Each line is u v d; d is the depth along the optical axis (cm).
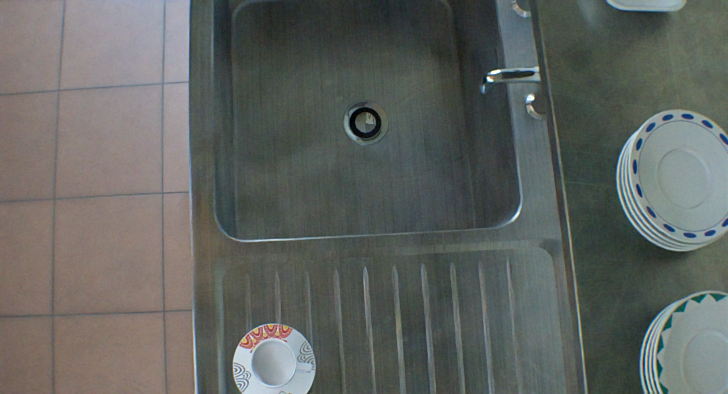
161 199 222.5
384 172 163.9
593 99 74.1
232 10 169.4
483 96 154.2
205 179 131.7
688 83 75.4
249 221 159.5
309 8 171.8
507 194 142.0
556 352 129.4
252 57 168.1
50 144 224.0
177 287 216.8
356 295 129.5
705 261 71.0
